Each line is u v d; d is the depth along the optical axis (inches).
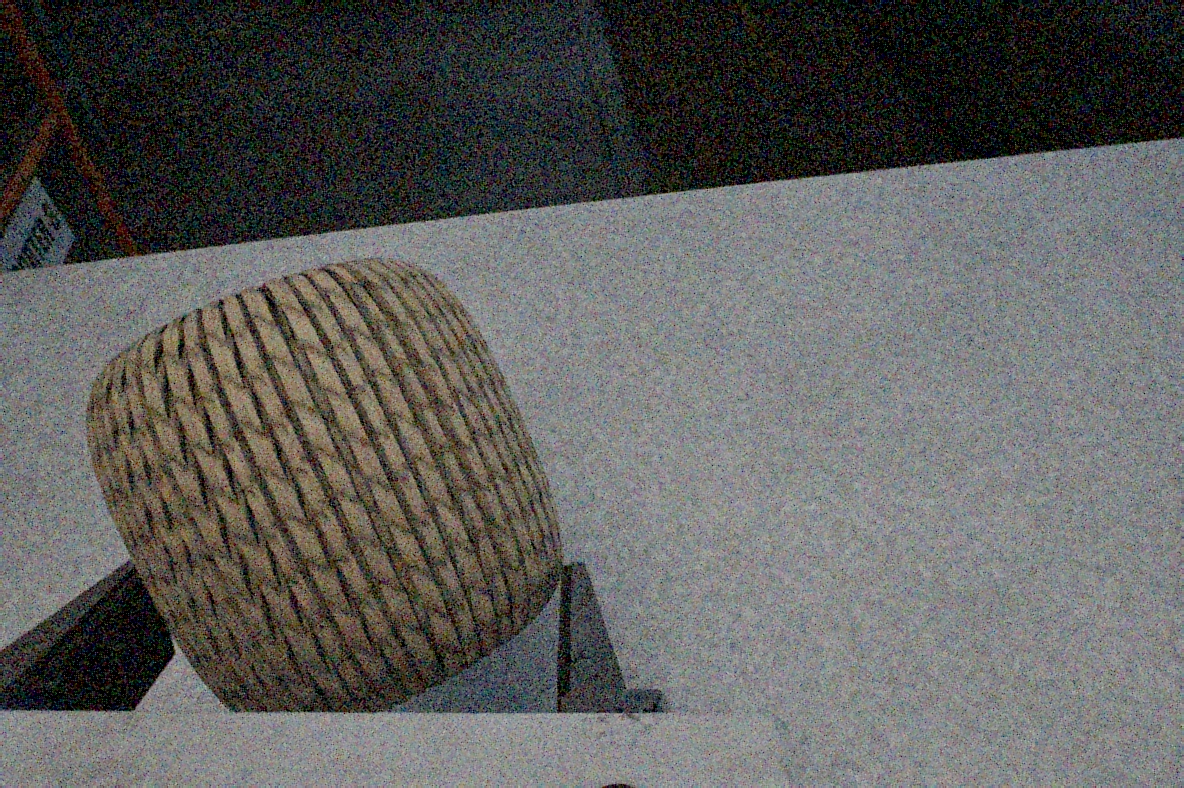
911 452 13.63
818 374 14.80
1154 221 17.41
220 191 78.00
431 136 83.12
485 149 81.30
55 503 13.40
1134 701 10.88
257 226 74.27
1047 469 13.34
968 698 10.98
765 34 95.53
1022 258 16.73
